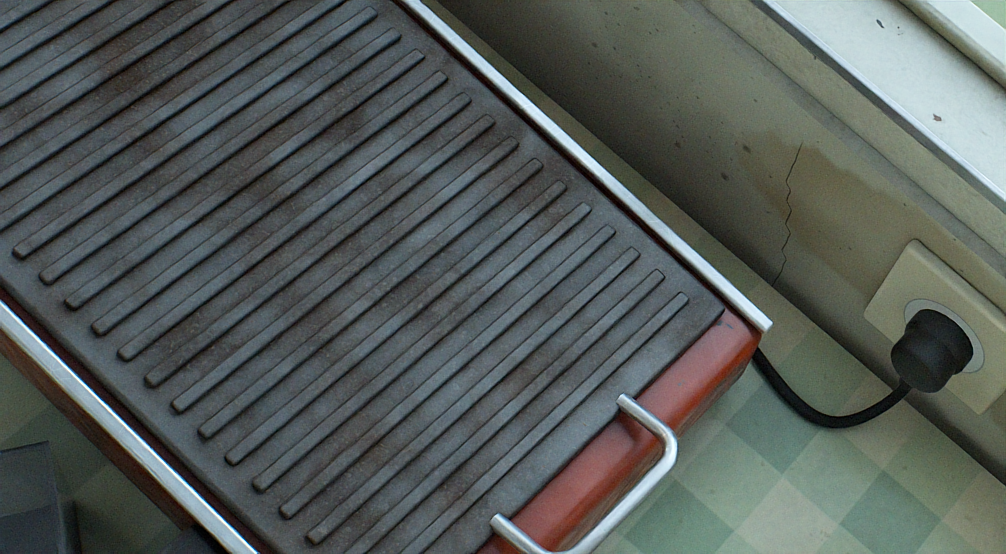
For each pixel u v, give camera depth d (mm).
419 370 723
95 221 711
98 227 710
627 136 904
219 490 673
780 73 788
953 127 767
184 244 718
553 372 737
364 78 784
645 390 759
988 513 863
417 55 794
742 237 899
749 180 855
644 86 858
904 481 857
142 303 697
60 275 693
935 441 874
